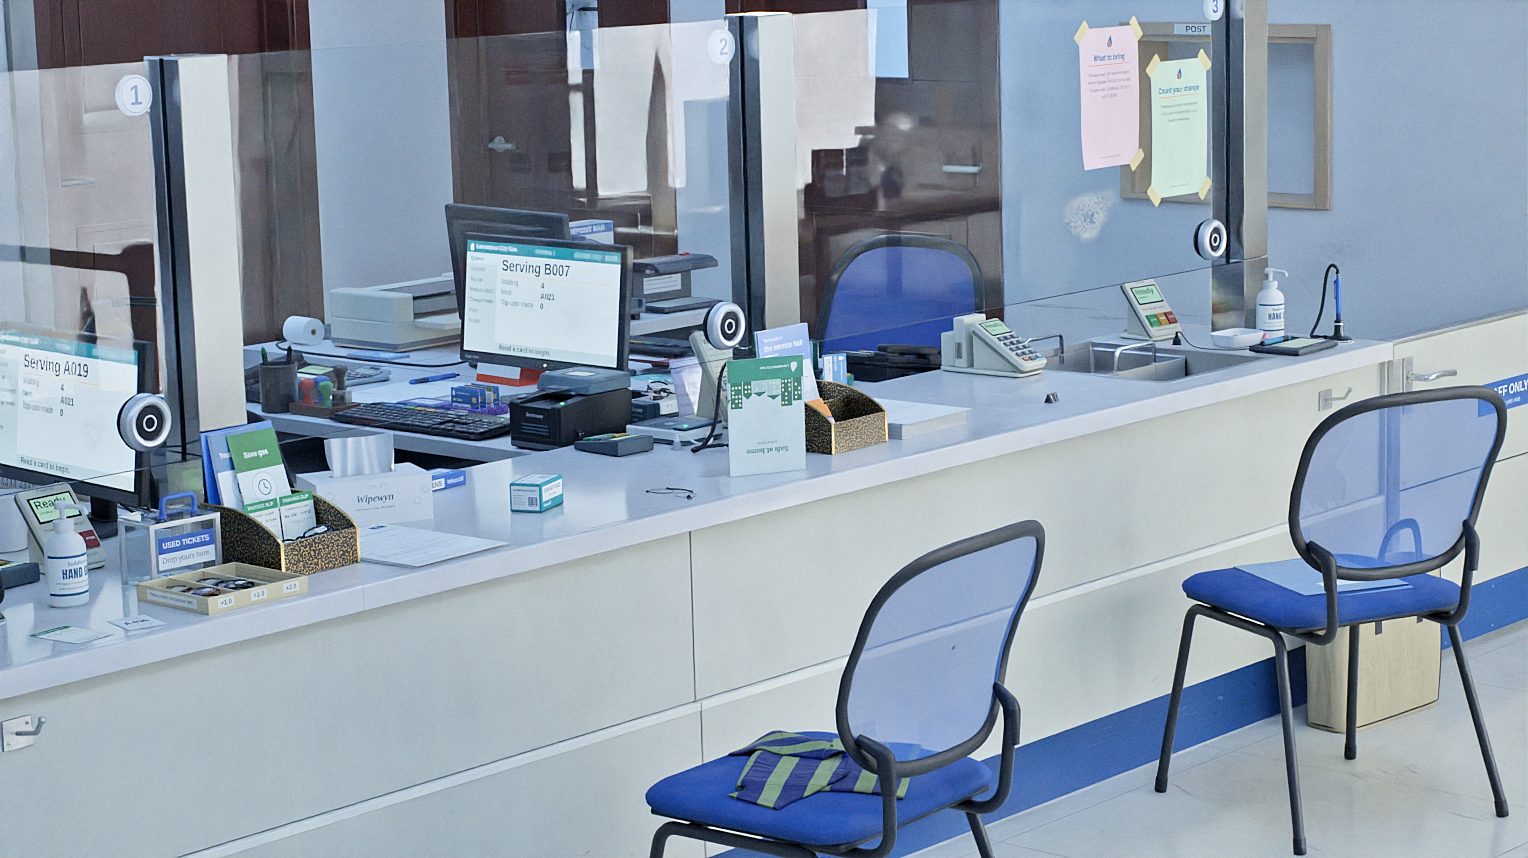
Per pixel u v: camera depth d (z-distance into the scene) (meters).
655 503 5.450
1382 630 6.843
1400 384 7.102
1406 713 6.936
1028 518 6.163
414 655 4.994
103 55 9.661
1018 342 6.756
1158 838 6.110
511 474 5.757
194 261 4.966
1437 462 5.986
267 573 4.885
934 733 4.807
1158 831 6.155
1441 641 7.005
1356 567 5.985
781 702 5.645
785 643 5.658
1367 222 8.270
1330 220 8.344
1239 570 6.326
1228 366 6.957
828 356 6.523
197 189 4.957
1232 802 6.333
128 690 4.584
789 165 5.988
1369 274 8.288
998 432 6.054
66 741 4.511
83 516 5.070
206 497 5.026
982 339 6.743
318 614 4.804
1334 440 5.862
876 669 4.670
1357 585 6.152
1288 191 8.604
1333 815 6.227
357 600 4.860
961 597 4.727
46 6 9.316
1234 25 7.097
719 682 5.537
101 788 4.564
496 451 6.148
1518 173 7.956
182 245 4.967
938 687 4.800
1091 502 6.314
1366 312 8.311
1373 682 6.836
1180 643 6.332
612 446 5.902
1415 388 7.183
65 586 4.758
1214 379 6.614
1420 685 6.961
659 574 5.397
